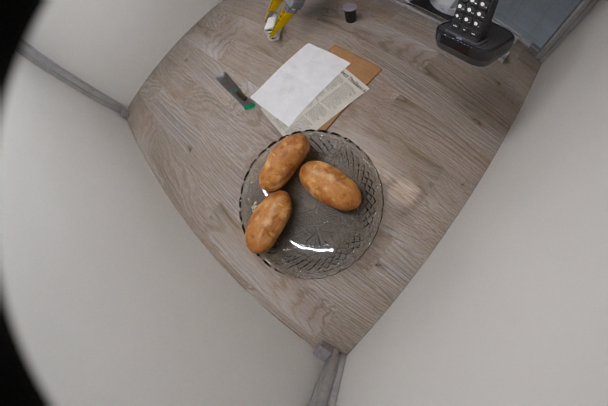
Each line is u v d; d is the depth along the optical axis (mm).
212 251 417
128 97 461
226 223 425
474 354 130
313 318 400
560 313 90
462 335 160
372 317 401
